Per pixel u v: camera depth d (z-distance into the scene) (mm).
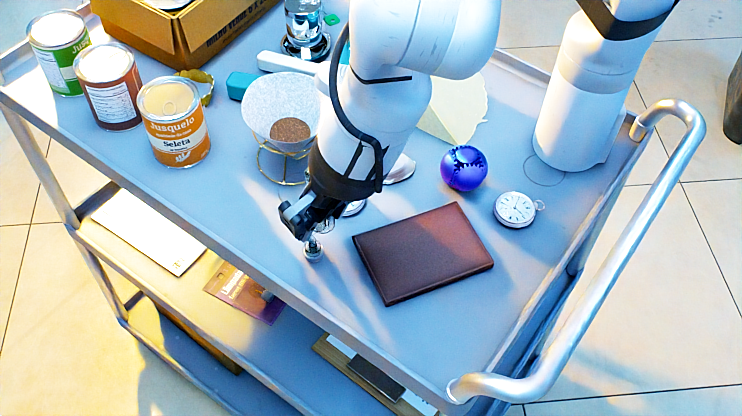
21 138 1079
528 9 2496
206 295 1207
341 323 767
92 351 1678
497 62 1055
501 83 1031
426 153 946
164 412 1595
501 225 878
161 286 1215
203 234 841
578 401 1637
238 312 1190
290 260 839
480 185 916
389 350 773
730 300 1809
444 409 737
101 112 924
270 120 903
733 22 2483
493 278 832
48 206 1928
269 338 1163
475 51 478
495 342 783
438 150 950
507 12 2483
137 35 998
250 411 1448
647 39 770
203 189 899
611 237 1917
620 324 1759
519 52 2358
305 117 908
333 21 1104
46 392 1615
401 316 799
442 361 767
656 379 1675
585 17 804
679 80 2297
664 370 1689
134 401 1608
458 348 777
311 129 899
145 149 937
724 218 1966
